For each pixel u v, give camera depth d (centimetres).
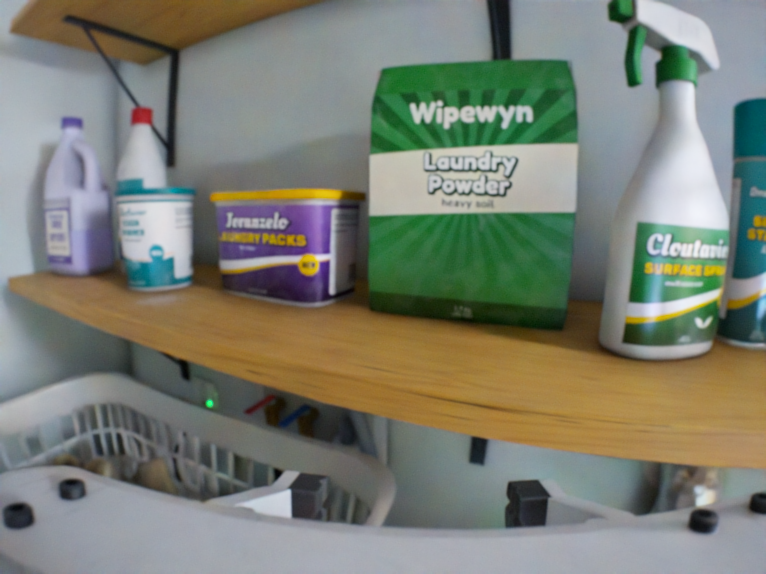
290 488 10.1
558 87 28.5
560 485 48.4
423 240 34.5
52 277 50.1
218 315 34.5
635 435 16.9
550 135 29.4
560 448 18.6
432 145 32.9
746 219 24.9
